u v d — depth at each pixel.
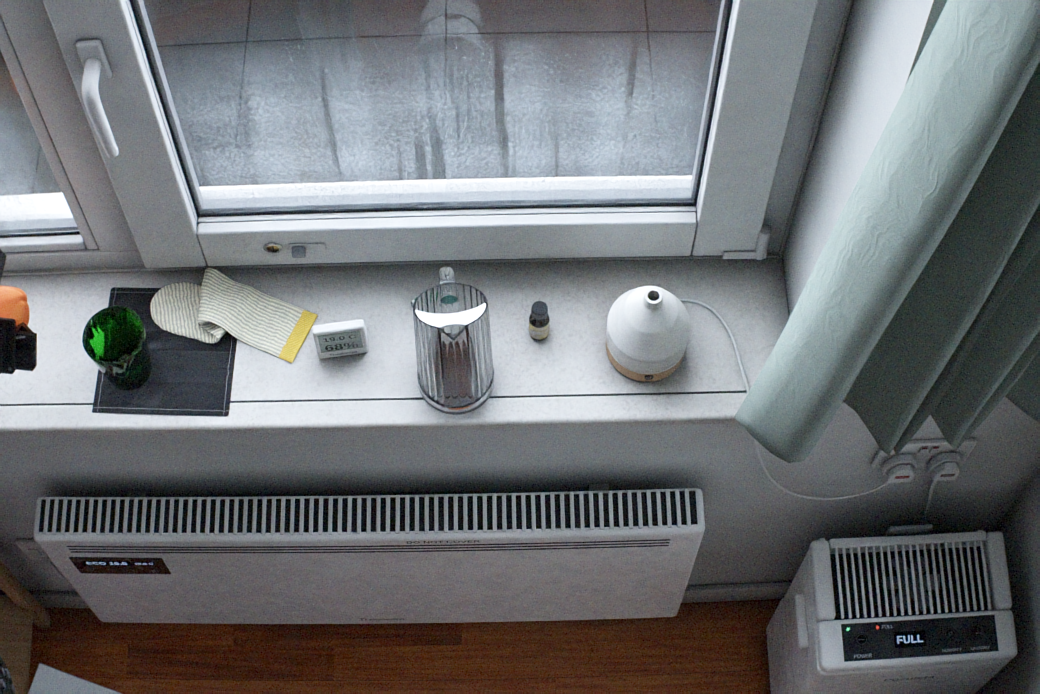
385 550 2.260
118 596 2.451
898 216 1.396
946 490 2.385
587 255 2.076
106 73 1.664
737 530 2.508
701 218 1.998
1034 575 2.344
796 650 2.466
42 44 1.656
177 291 2.086
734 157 1.872
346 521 2.227
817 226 1.877
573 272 2.107
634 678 2.748
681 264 2.114
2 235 2.054
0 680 1.383
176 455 2.180
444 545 2.244
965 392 1.836
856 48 1.628
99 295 2.089
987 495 2.414
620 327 1.969
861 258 1.500
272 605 2.493
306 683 2.739
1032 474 2.341
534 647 2.774
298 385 2.029
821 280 1.608
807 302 1.665
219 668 2.749
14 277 2.102
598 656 2.767
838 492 2.373
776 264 2.115
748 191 1.941
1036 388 1.889
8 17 1.608
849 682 2.339
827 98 1.790
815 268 1.611
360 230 2.004
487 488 2.313
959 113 1.222
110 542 2.220
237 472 2.239
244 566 2.317
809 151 1.889
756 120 1.803
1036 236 1.402
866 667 2.265
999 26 1.113
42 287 2.095
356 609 2.516
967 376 1.813
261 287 2.095
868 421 1.951
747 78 1.728
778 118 1.799
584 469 2.256
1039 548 2.322
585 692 2.736
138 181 1.880
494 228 2.009
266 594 2.441
